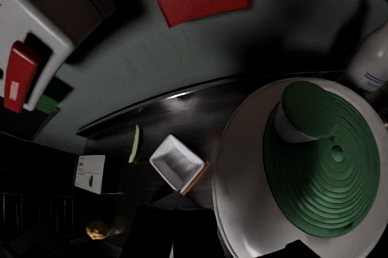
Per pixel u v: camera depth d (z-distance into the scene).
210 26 0.157
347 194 0.051
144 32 0.156
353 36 0.091
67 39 0.053
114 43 0.161
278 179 0.077
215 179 0.111
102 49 0.165
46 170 2.447
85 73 0.203
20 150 1.682
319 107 0.050
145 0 0.107
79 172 0.319
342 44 0.124
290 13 0.114
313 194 0.063
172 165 0.270
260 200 0.079
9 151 1.324
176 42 0.183
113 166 0.318
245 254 0.075
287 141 0.078
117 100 0.316
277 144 0.085
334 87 0.080
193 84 0.295
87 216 0.330
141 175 0.312
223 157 0.111
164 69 0.241
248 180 0.088
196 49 0.200
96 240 1.127
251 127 0.101
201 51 0.205
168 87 0.297
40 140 0.491
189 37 0.176
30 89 0.073
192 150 0.252
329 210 0.055
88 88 0.246
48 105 0.191
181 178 0.253
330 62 0.183
